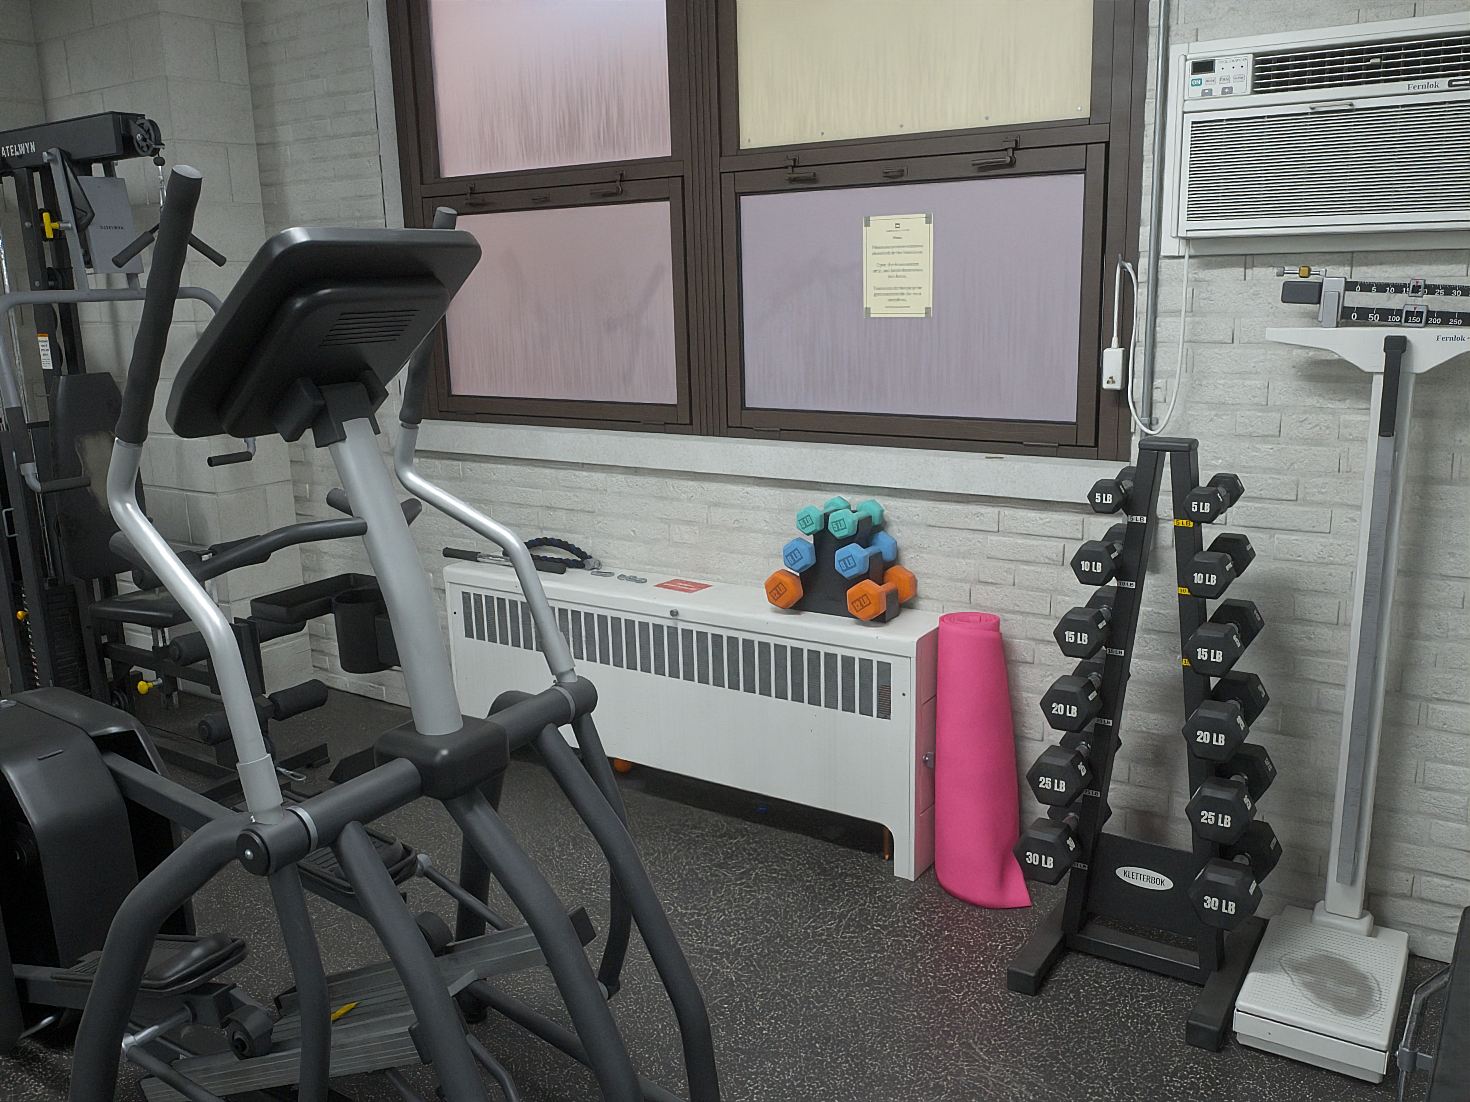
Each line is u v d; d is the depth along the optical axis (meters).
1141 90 2.711
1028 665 3.068
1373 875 2.702
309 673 4.720
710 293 3.454
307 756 3.885
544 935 1.728
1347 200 2.376
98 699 4.056
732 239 3.373
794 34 3.181
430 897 3.068
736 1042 2.454
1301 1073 2.308
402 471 2.108
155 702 4.577
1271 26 2.476
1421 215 2.306
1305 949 2.524
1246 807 2.368
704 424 3.558
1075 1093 2.272
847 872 3.145
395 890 1.607
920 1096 2.277
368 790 1.649
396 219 4.047
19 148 3.645
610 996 2.138
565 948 1.727
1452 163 2.267
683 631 3.649
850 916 2.928
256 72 4.213
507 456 3.874
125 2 4.025
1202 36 2.553
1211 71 2.458
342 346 1.693
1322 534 2.624
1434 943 2.662
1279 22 2.467
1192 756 2.494
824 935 2.847
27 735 2.454
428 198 3.981
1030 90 2.875
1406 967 2.521
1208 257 2.634
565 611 3.902
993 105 2.931
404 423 2.083
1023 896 2.963
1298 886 2.803
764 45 3.235
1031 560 3.001
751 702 3.262
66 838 2.373
